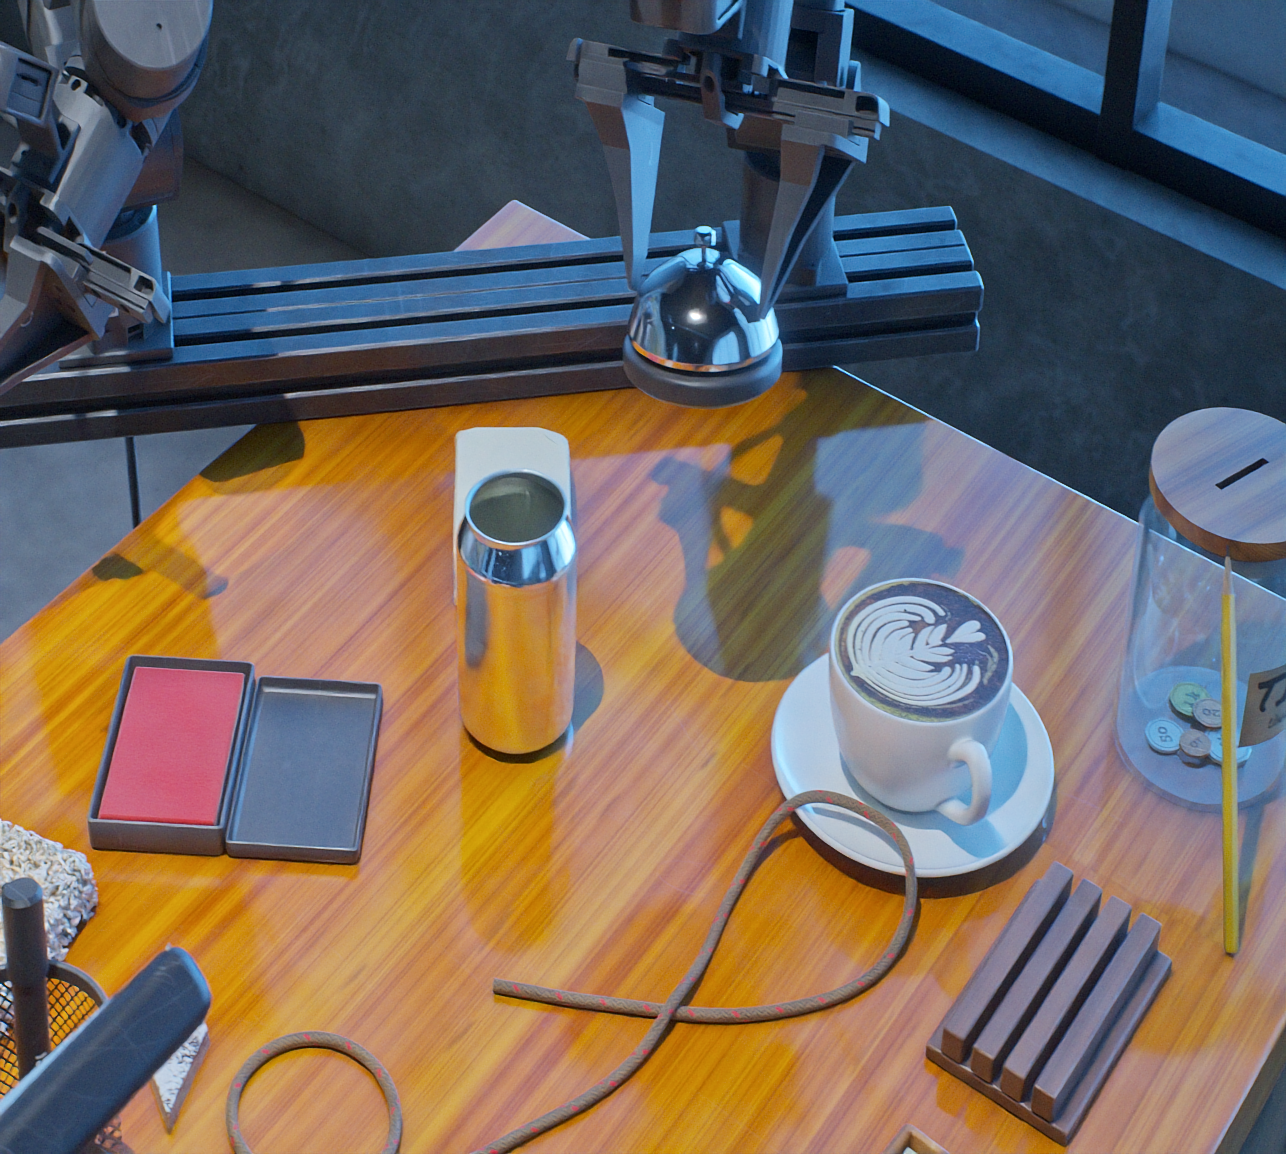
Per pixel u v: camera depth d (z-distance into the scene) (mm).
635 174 1356
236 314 1631
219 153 3650
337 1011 1310
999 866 1391
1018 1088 1268
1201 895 1382
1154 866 1395
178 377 1598
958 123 2903
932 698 1366
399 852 1384
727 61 1334
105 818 1375
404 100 3386
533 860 1383
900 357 1690
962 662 1386
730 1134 1265
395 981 1324
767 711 1466
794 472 1611
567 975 1330
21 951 1161
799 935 1353
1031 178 2843
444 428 1630
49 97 1348
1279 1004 1332
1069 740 1458
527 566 1370
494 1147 1248
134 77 1357
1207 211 2799
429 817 1402
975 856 1377
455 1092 1277
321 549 1548
